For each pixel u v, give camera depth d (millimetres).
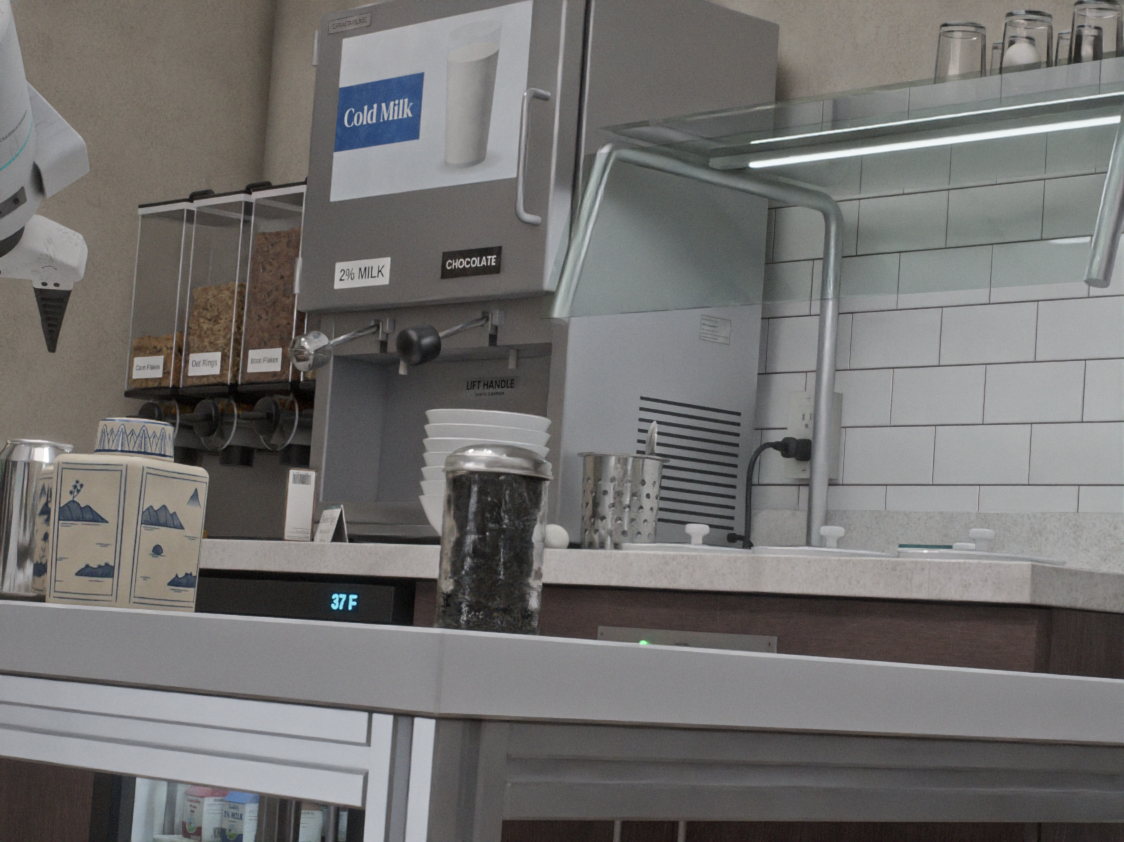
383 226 3494
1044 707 1137
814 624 2529
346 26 3607
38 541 1986
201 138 4412
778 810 1024
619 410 3316
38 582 1984
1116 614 2413
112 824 3369
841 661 1038
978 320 3290
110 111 4290
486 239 3330
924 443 3332
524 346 3349
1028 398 3217
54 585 1919
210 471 4289
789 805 1028
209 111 4425
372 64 3553
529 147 3288
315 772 939
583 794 946
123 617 1016
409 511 3388
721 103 3456
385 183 3500
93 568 1907
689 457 3400
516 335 3336
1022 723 1125
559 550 2783
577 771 955
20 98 1601
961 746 1110
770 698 1006
